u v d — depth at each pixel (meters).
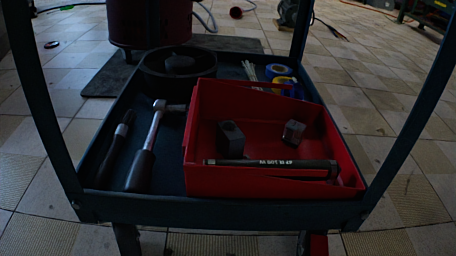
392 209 0.501
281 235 0.440
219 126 0.358
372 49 1.422
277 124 0.458
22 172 0.469
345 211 0.301
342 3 2.895
